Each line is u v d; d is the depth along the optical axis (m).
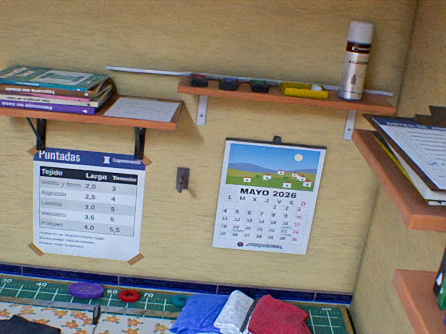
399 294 0.654
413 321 0.600
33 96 1.490
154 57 1.676
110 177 1.801
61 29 1.647
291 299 1.941
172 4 1.624
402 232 1.545
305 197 1.818
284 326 1.685
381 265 1.682
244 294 1.810
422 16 1.563
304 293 1.928
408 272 0.674
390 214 1.662
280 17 1.637
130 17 1.636
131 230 1.863
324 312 1.870
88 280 1.917
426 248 1.367
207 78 1.632
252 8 1.628
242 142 1.757
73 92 1.493
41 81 1.505
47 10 1.628
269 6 1.626
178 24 1.644
